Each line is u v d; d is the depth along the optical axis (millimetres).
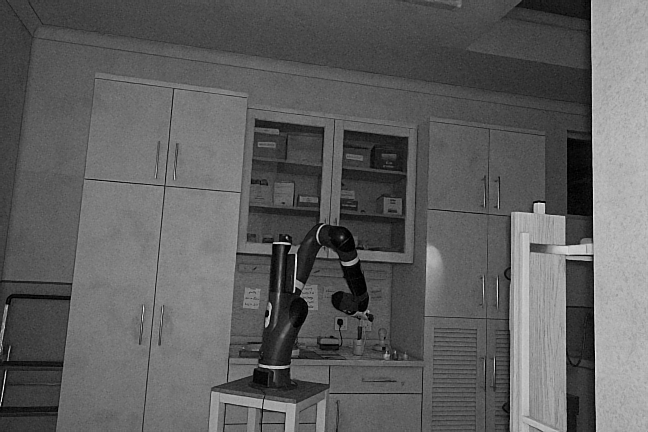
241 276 3330
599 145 923
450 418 2981
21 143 3130
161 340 2664
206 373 2697
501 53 3275
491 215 3177
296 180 3473
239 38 3222
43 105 3181
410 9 2780
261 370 2155
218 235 2786
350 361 2853
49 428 3003
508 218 3202
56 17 3079
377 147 3348
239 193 2836
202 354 2702
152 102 2781
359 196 3564
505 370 3100
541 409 1174
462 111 3846
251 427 2361
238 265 3318
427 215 3081
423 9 2773
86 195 2655
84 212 2644
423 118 3766
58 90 3210
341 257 2450
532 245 1211
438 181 3120
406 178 3397
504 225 3191
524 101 3960
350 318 3466
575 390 3591
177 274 2716
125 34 3251
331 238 2416
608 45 922
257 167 3318
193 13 2944
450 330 3040
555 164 3982
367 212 3221
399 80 3717
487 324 3094
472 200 3159
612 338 861
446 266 3073
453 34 3030
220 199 2809
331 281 3463
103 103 2722
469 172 3174
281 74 3553
